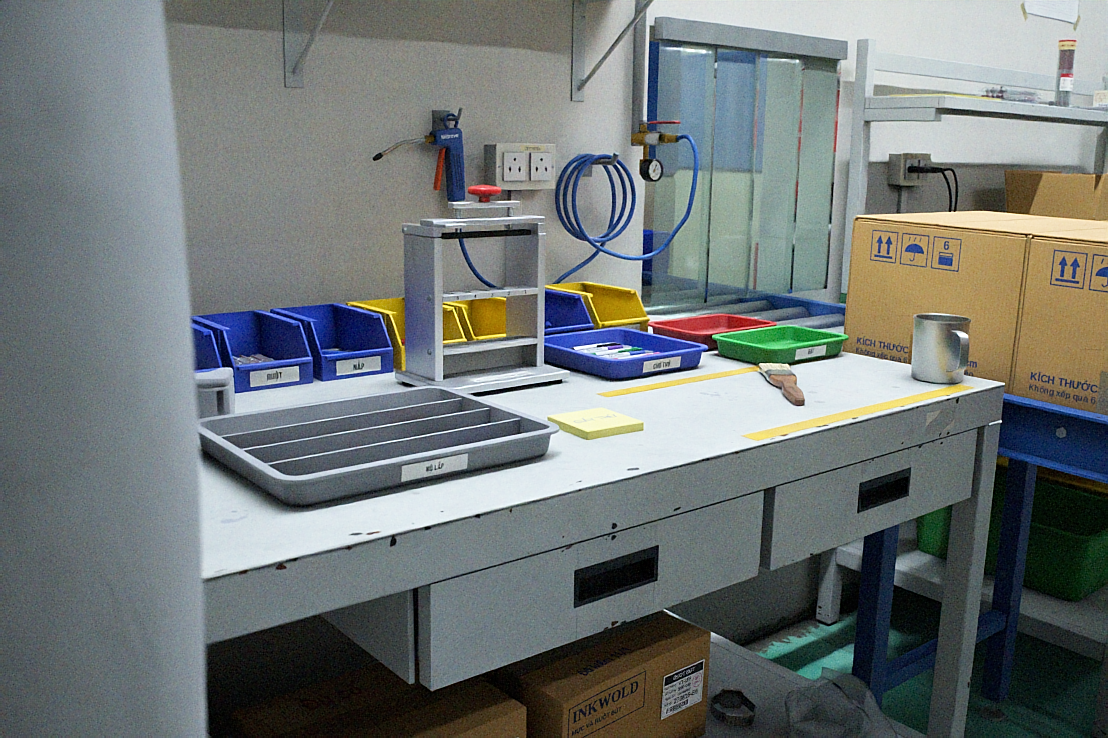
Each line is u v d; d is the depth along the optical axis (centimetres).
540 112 174.8
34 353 23.2
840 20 219.1
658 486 101.5
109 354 26.0
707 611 224.8
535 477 97.6
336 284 156.8
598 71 181.0
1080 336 140.5
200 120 139.8
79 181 24.7
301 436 104.7
